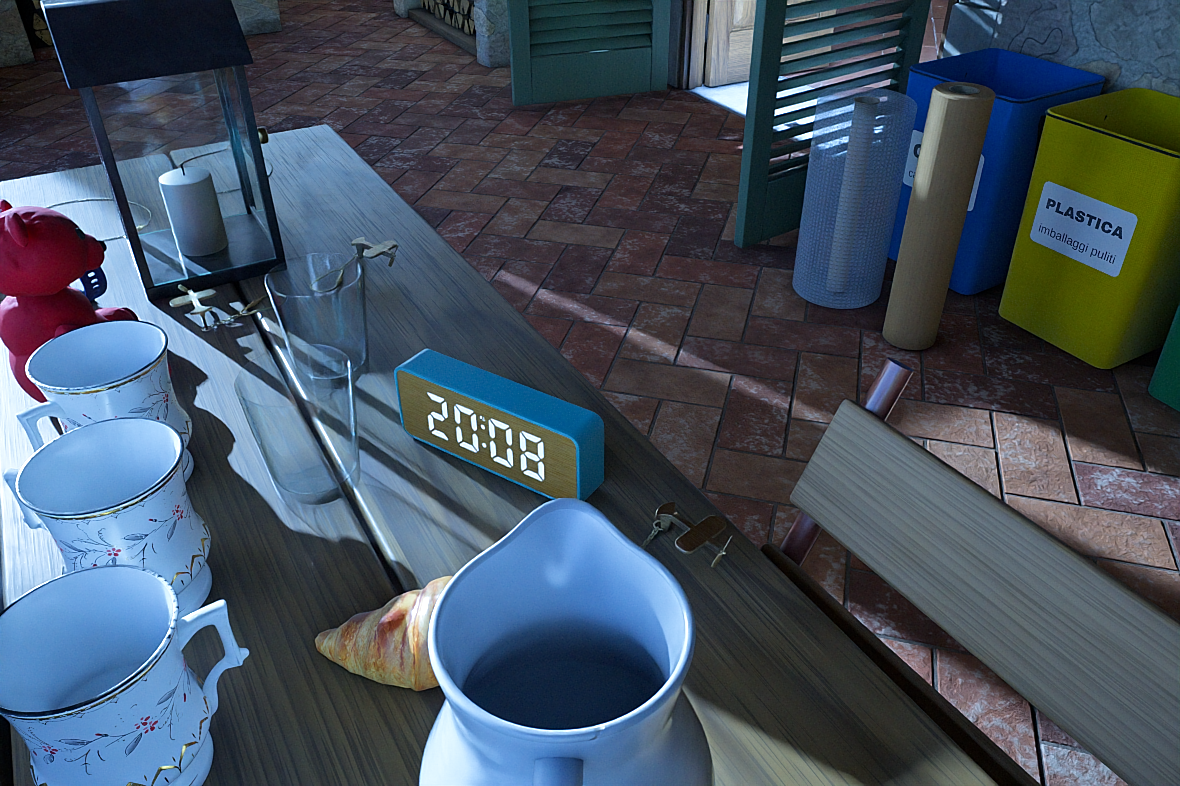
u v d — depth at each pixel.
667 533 0.597
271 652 0.520
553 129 3.492
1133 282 1.980
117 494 0.547
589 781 0.298
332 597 0.554
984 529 0.509
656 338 2.244
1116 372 2.109
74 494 0.526
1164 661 0.436
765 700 0.492
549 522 0.359
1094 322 2.087
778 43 2.308
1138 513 1.721
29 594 0.420
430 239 0.961
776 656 0.516
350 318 0.828
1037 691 0.478
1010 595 0.494
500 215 2.846
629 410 2.000
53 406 0.567
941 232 2.011
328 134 1.228
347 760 0.464
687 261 2.581
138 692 0.391
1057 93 2.144
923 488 0.539
